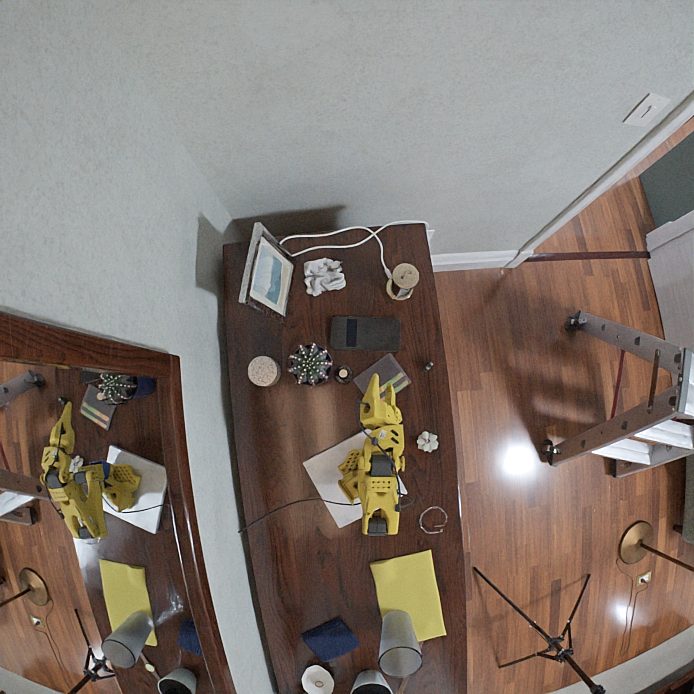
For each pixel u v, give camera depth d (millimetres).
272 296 759
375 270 852
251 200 957
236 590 699
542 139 761
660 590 1530
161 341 560
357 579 770
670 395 951
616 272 1745
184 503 507
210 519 649
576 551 1578
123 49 409
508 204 1111
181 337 640
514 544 1588
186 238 692
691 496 1441
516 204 1112
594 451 1355
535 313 1717
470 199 1069
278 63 514
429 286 847
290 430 810
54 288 317
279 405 817
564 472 1627
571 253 1752
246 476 798
